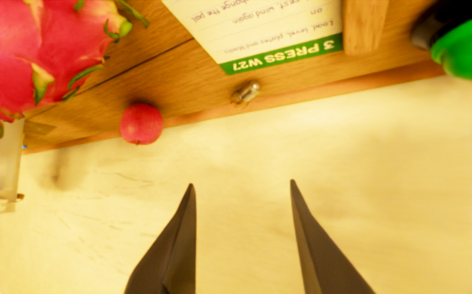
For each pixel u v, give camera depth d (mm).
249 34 187
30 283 686
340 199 253
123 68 255
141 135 331
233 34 189
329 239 117
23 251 777
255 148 332
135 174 492
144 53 225
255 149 331
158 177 445
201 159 389
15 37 120
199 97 316
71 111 409
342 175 257
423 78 232
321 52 202
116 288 446
